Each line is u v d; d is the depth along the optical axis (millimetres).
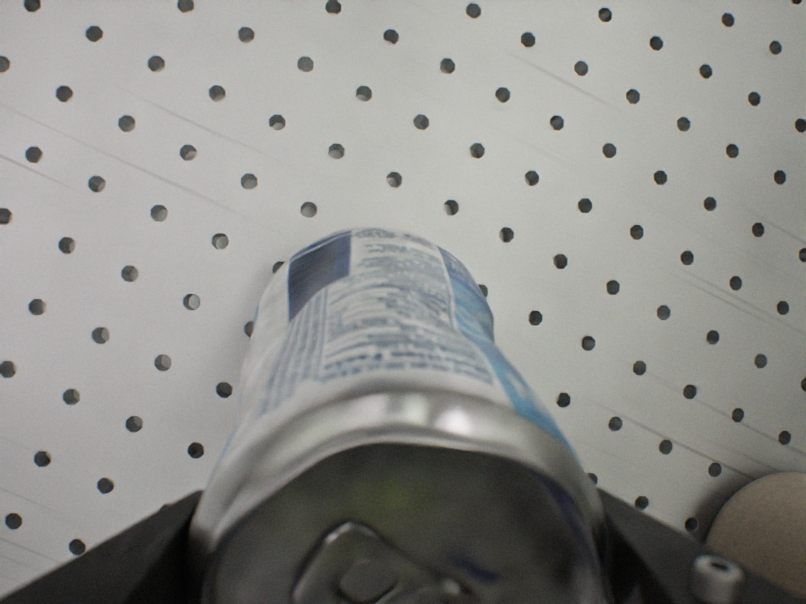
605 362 281
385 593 108
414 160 270
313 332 136
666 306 285
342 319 130
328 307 143
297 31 263
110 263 254
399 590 106
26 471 250
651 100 283
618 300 282
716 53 287
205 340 259
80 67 252
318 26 264
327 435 98
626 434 282
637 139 283
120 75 254
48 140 250
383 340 117
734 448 289
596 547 104
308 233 264
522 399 111
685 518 286
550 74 277
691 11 286
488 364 118
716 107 288
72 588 91
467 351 120
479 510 104
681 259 296
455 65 272
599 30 280
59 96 254
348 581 106
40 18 250
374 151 267
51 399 251
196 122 258
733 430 289
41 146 250
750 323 290
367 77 267
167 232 257
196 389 258
